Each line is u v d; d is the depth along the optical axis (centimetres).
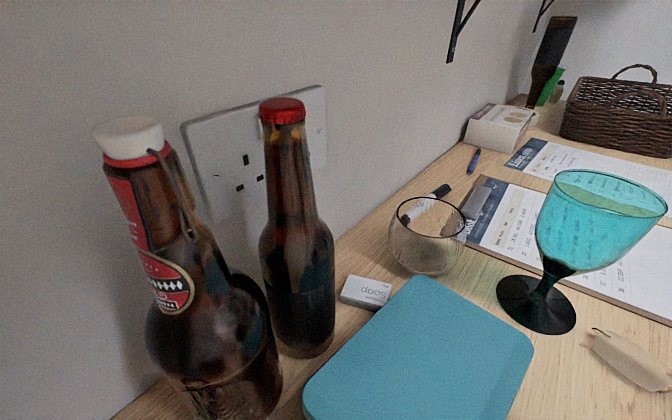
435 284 29.9
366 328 25.9
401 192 54.2
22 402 20.4
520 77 101.2
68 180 17.6
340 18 28.9
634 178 59.2
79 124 17.0
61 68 15.6
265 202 30.8
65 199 17.8
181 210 13.2
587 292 36.4
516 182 57.6
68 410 23.1
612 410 26.5
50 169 16.8
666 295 36.1
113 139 11.0
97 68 16.6
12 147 15.4
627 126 66.3
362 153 41.6
